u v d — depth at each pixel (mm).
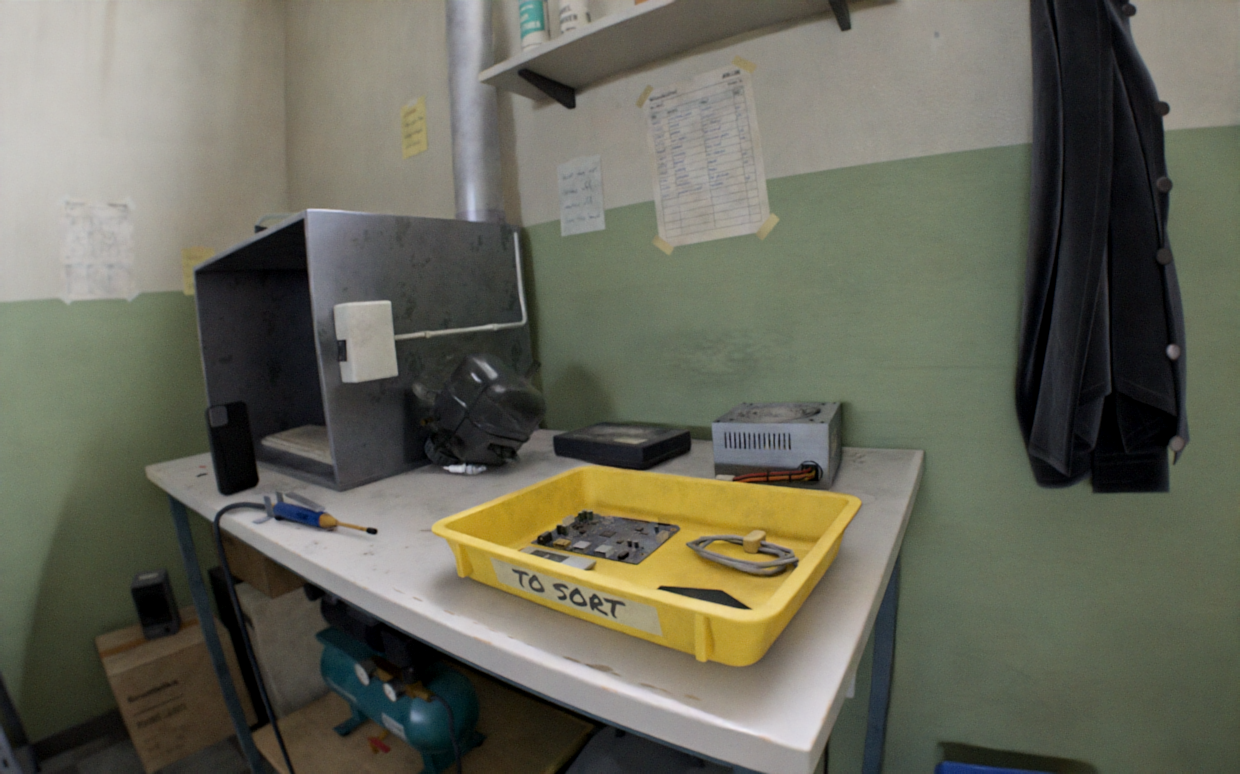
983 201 714
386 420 894
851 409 864
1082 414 583
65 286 1236
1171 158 562
